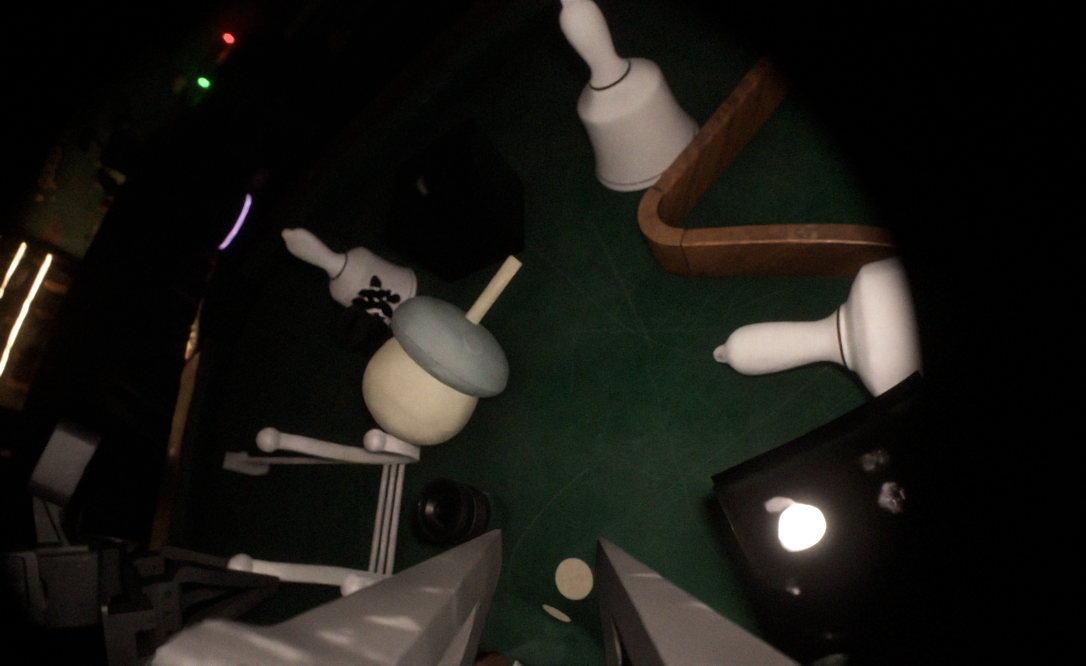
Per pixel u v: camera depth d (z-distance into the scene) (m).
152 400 2.066
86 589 0.210
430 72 0.456
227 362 0.677
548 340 0.283
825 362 0.175
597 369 0.253
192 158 3.229
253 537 0.459
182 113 3.002
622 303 0.255
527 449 0.268
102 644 2.076
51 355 2.224
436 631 0.062
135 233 3.184
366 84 3.022
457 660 0.074
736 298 0.211
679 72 0.276
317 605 0.353
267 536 0.440
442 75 0.434
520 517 0.256
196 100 2.963
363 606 0.062
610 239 0.275
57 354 2.444
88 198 3.796
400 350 0.257
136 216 3.236
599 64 0.219
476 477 0.287
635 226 0.265
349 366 0.436
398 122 0.465
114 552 0.278
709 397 0.207
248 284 0.771
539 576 0.237
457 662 0.074
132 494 2.549
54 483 0.198
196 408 0.610
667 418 0.218
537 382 0.279
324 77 3.242
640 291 0.250
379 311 0.392
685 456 0.206
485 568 0.087
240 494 0.512
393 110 0.484
